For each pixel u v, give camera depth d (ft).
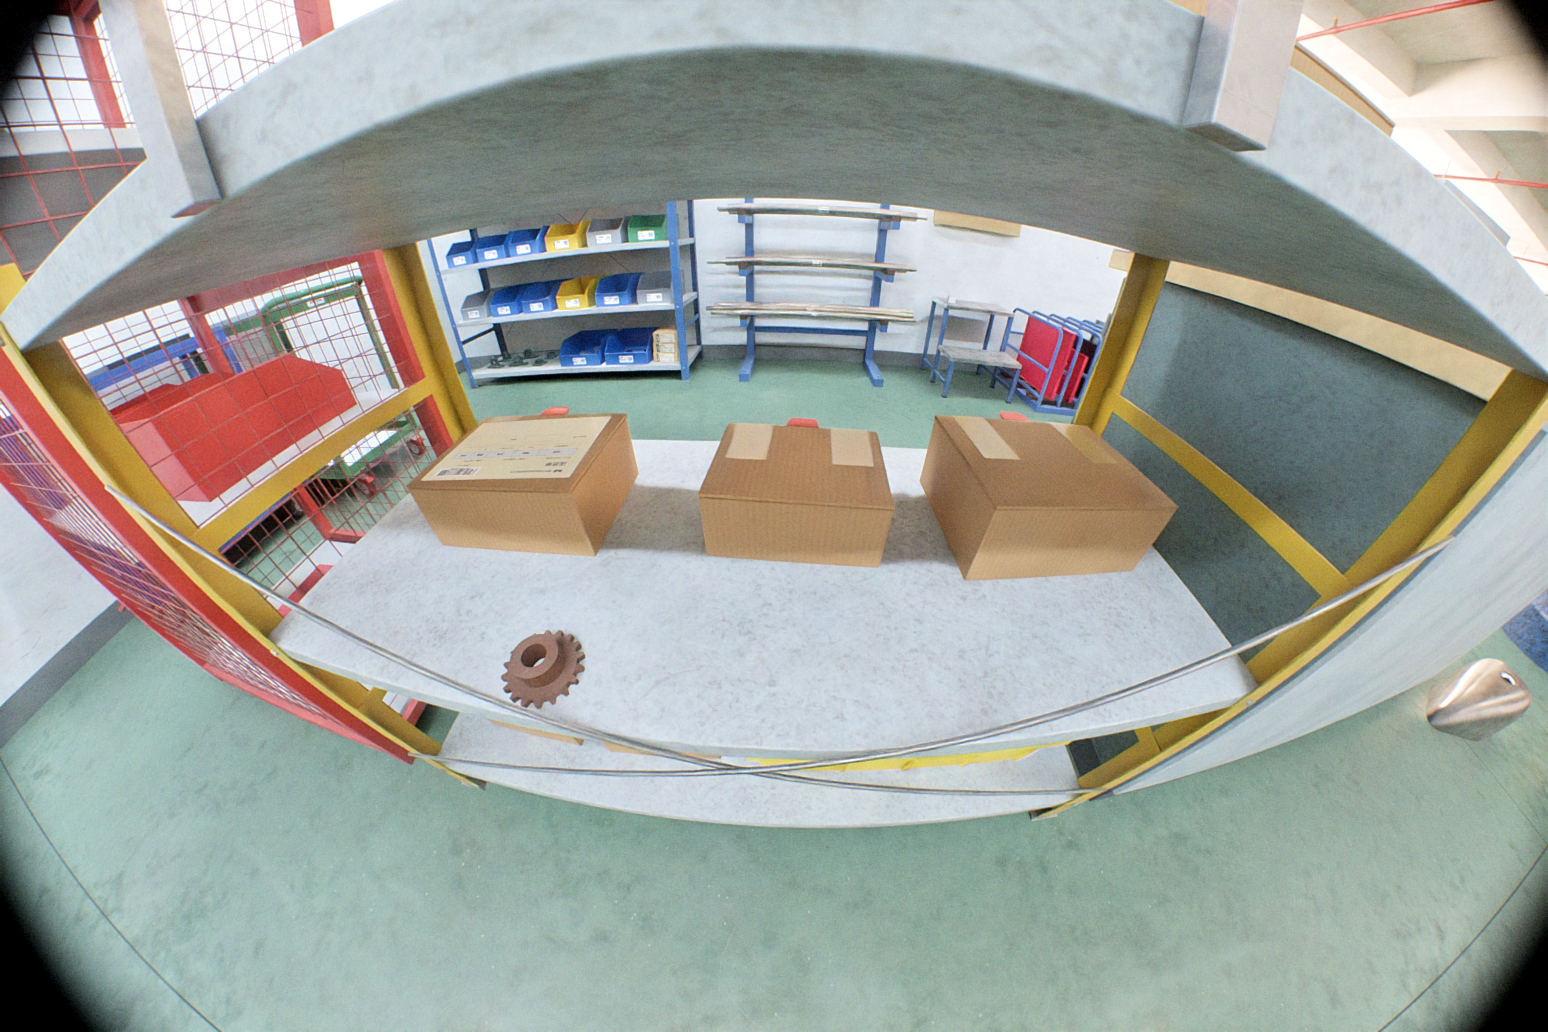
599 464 1.476
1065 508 1.190
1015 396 7.577
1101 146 0.278
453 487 1.253
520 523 1.354
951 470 1.538
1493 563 0.539
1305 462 0.995
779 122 0.368
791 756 0.963
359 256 1.669
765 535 1.394
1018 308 7.383
